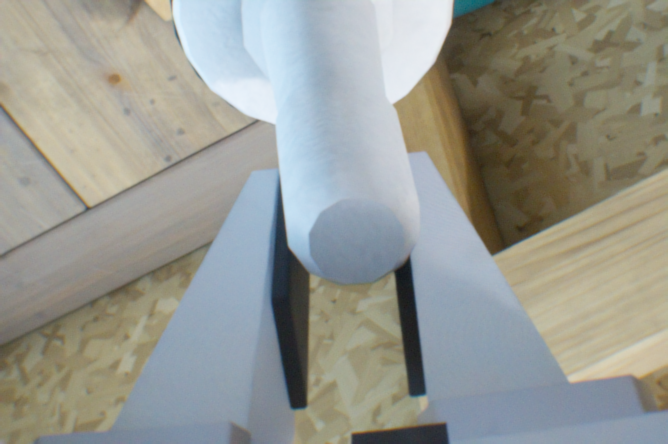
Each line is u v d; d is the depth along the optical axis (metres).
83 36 0.748
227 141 0.799
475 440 0.085
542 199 0.719
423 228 0.148
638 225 0.548
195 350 0.126
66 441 0.104
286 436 0.140
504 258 0.574
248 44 0.215
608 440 0.083
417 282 0.135
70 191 0.807
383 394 0.667
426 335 0.123
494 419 0.101
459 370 0.116
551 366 0.115
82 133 0.783
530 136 0.764
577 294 0.536
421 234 0.146
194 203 0.821
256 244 0.149
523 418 0.101
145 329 0.807
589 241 0.556
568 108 0.766
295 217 0.137
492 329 0.123
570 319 0.528
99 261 0.837
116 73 0.764
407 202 0.138
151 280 0.843
